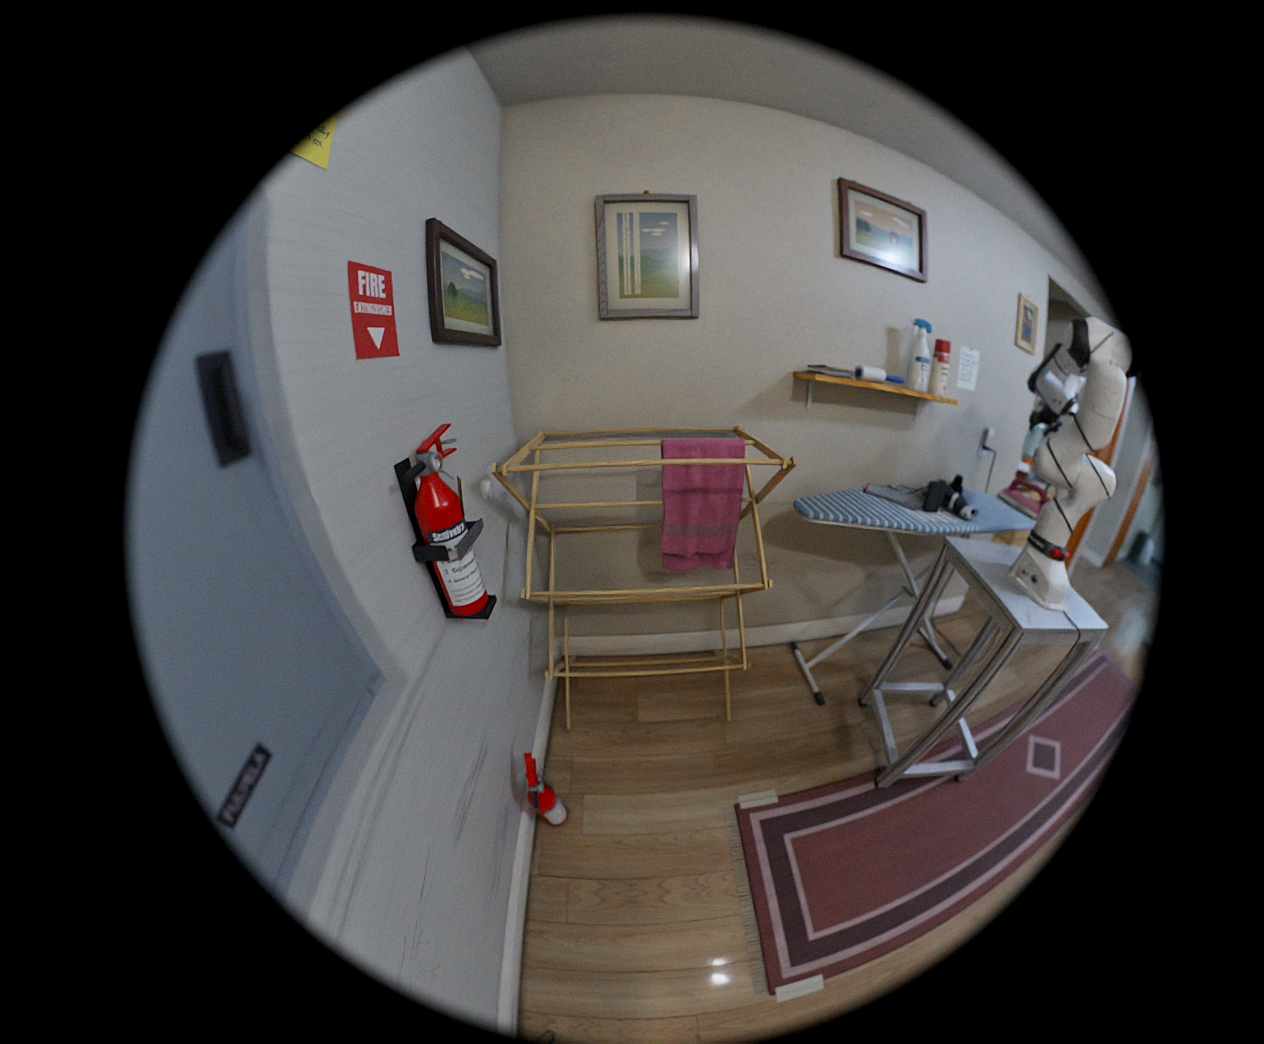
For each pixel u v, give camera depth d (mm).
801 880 645
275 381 213
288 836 107
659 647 1548
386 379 412
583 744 1146
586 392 1002
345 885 181
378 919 193
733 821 860
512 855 663
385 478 433
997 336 851
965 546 758
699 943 518
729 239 777
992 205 545
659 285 844
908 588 1208
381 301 359
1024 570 561
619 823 876
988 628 865
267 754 121
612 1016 318
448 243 491
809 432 1088
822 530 1289
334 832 211
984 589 608
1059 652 1114
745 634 1541
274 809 106
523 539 1132
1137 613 1035
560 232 750
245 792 89
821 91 381
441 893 343
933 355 876
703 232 767
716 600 1438
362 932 156
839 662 1437
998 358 899
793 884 639
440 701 536
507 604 948
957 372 952
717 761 1072
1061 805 452
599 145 606
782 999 320
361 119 151
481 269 663
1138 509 1395
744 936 522
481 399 779
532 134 563
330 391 301
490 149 531
